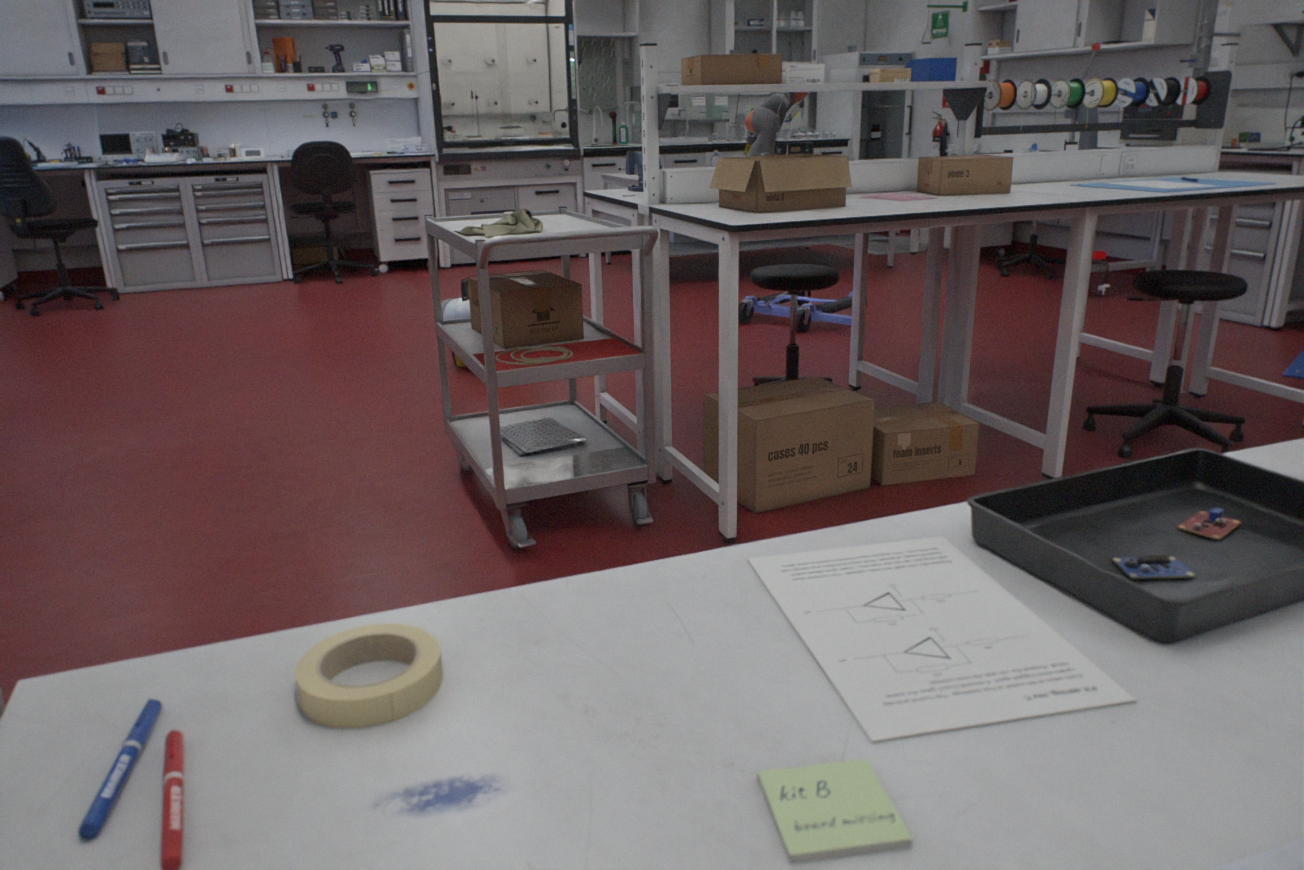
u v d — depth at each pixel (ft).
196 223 22.965
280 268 23.918
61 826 2.006
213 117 24.585
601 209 11.101
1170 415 11.075
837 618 2.730
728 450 8.589
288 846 1.935
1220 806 1.981
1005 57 23.874
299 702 2.390
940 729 2.235
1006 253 25.670
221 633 7.585
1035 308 18.758
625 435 11.989
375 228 24.814
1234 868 1.820
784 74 9.779
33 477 11.057
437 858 1.894
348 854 1.910
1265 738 2.188
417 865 1.878
